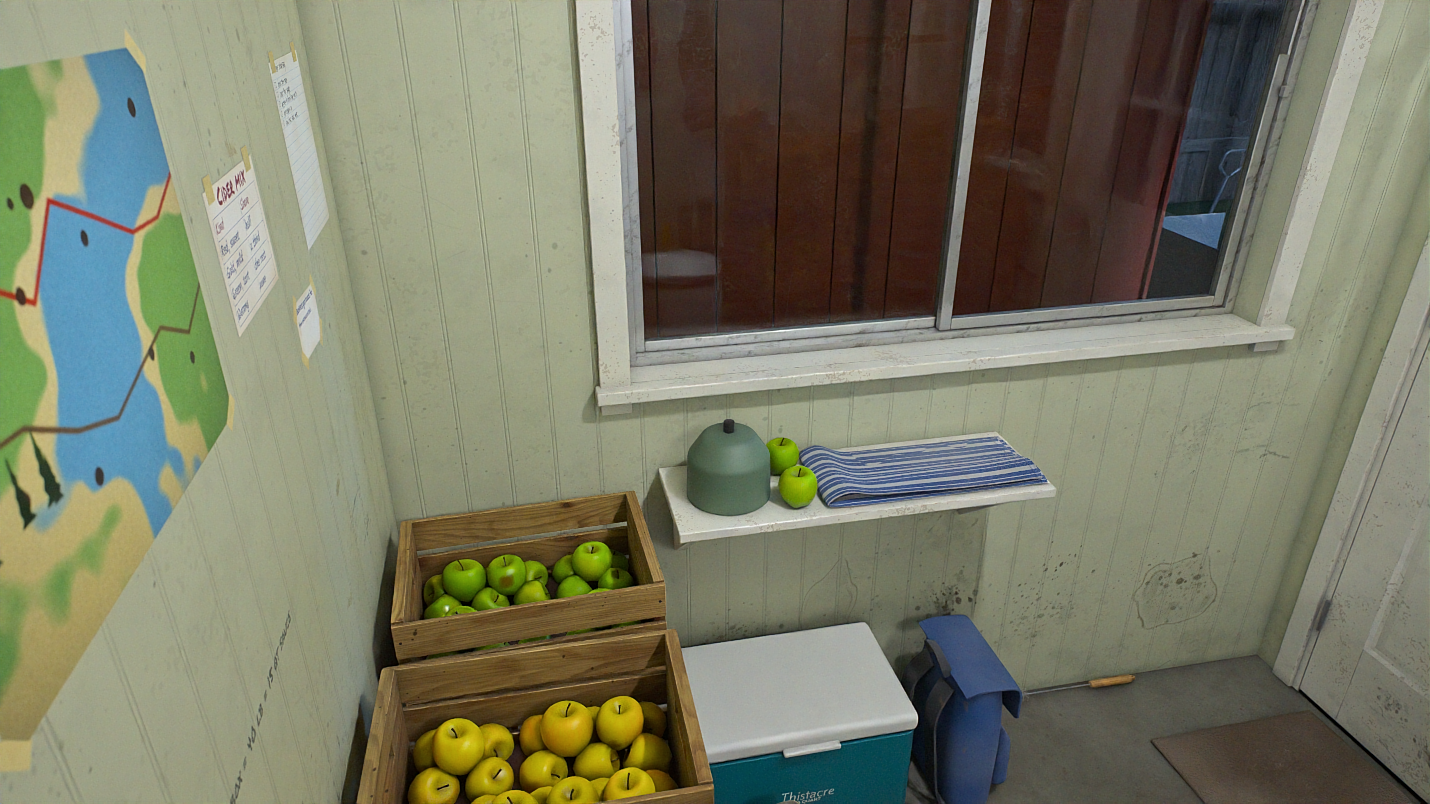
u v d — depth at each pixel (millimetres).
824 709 1897
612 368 1754
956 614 2249
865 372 1847
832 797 1934
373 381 1684
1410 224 1997
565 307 1698
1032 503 2143
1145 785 2149
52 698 551
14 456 535
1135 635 2413
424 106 1499
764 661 2025
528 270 1653
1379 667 2178
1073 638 2370
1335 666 2297
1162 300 2064
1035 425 2044
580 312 1708
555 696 1434
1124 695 2404
